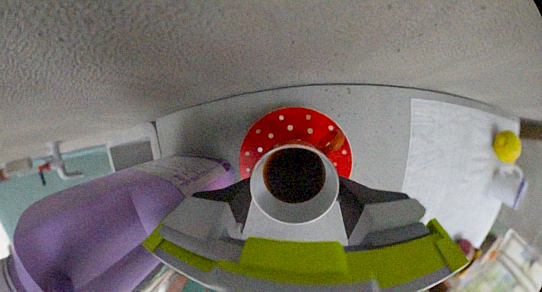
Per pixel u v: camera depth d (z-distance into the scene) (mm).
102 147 937
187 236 51
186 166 140
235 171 200
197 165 148
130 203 78
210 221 59
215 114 188
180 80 98
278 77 126
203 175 133
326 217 178
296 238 201
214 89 142
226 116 184
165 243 53
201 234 51
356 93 133
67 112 51
